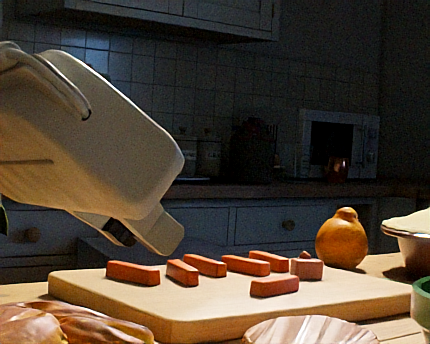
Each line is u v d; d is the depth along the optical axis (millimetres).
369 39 3942
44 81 313
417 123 3842
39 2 2589
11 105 325
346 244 1064
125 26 2978
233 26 2923
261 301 738
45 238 2204
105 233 462
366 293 802
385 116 3985
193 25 2804
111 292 736
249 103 3440
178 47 3174
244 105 3422
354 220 1085
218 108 3330
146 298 720
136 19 2769
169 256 2022
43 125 322
